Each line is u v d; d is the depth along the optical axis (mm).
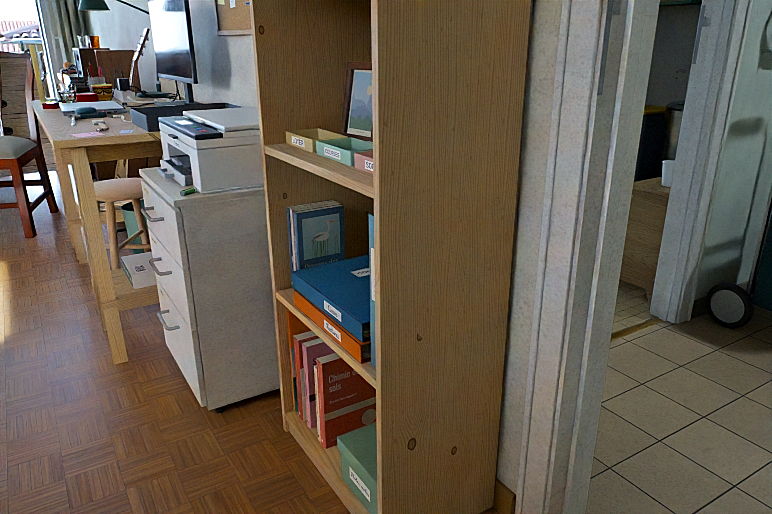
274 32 1272
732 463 1484
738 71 1911
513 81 1008
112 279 2039
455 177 1004
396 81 888
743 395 1765
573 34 919
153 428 1630
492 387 1223
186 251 1489
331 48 1351
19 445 1565
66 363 1961
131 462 1499
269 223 1401
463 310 1110
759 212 2298
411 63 893
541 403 1146
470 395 1194
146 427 1634
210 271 1535
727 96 1932
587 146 949
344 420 1456
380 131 900
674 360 1958
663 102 4139
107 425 1644
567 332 1065
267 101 1309
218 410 1692
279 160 1366
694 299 2236
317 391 1427
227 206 1507
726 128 1972
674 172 2092
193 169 1501
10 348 2058
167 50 2471
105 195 2216
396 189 947
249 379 1695
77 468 1479
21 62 4057
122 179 2466
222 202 1497
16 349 2052
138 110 2003
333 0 1320
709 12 1886
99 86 2739
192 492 1399
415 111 922
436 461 1199
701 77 1935
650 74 4182
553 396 1113
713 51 1887
